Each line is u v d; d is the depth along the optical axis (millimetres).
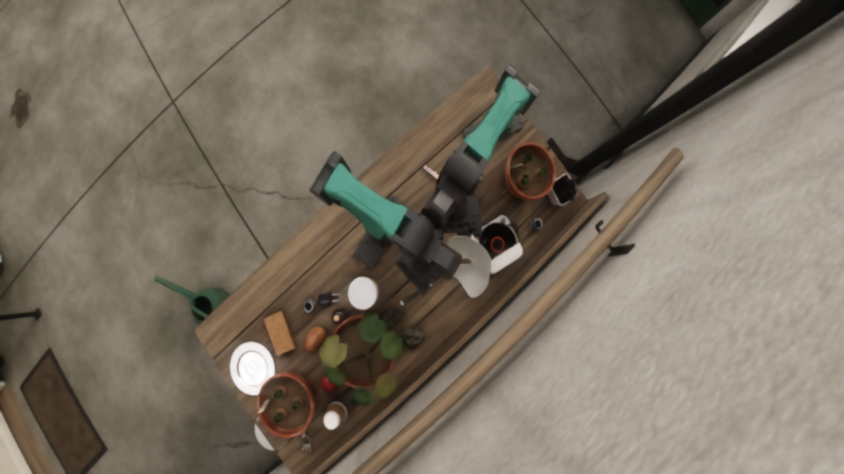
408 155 1356
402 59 2287
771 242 396
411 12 2323
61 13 2208
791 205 407
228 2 2272
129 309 2046
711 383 324
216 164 2163
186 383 2025
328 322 1284
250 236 2133
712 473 249
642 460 322
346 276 1303
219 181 2160
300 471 1225
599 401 455
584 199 1375
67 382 1964
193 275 2091
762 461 219
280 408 1127
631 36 2401
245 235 2132
